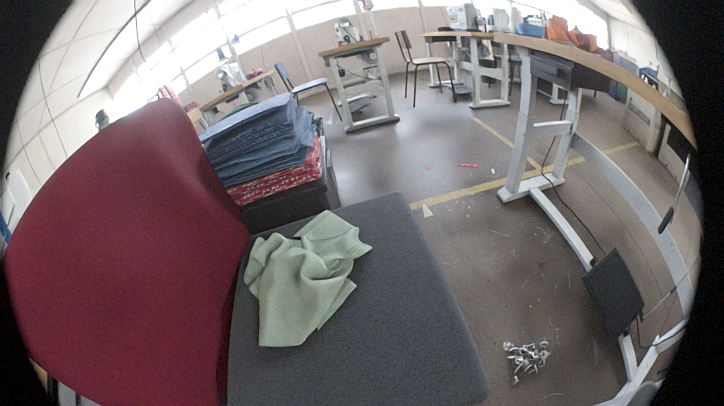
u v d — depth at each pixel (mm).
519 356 440
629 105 687
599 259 491
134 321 132
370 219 396
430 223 920
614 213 560
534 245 680
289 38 2849
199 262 277
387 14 2682
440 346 217
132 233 173
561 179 796
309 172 493
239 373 238
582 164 860
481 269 702
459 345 210
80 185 95
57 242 57
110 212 142
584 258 498
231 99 1691
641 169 563
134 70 2213
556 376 329
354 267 333
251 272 364
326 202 556
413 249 328
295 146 429
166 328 173
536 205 802
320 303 276
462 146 1279
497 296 611
